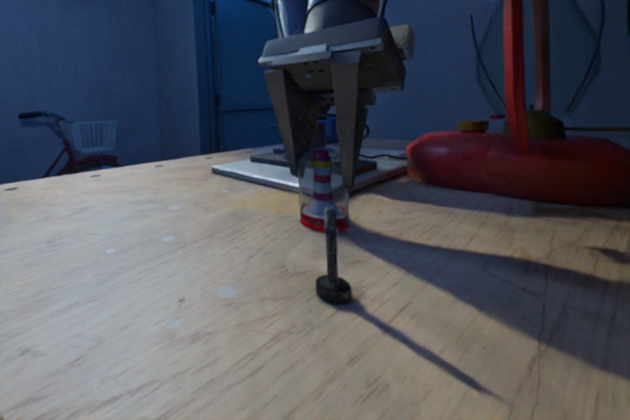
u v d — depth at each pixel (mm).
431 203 283
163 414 95
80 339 129
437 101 939
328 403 96
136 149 2607
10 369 115
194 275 177
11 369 115
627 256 174
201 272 179
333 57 209
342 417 92
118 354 120
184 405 98
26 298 162
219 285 165
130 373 111
